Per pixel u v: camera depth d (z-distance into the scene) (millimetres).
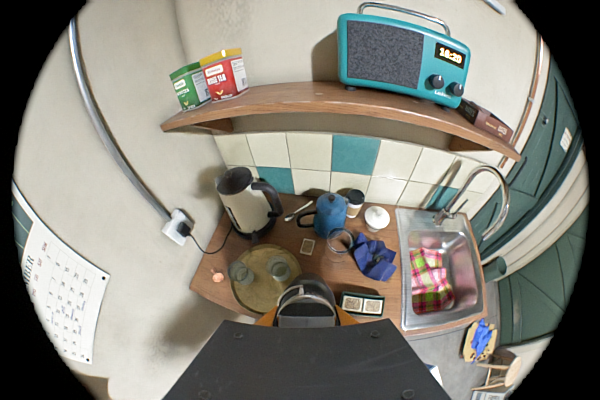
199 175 507
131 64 154
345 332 81
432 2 92
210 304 562
